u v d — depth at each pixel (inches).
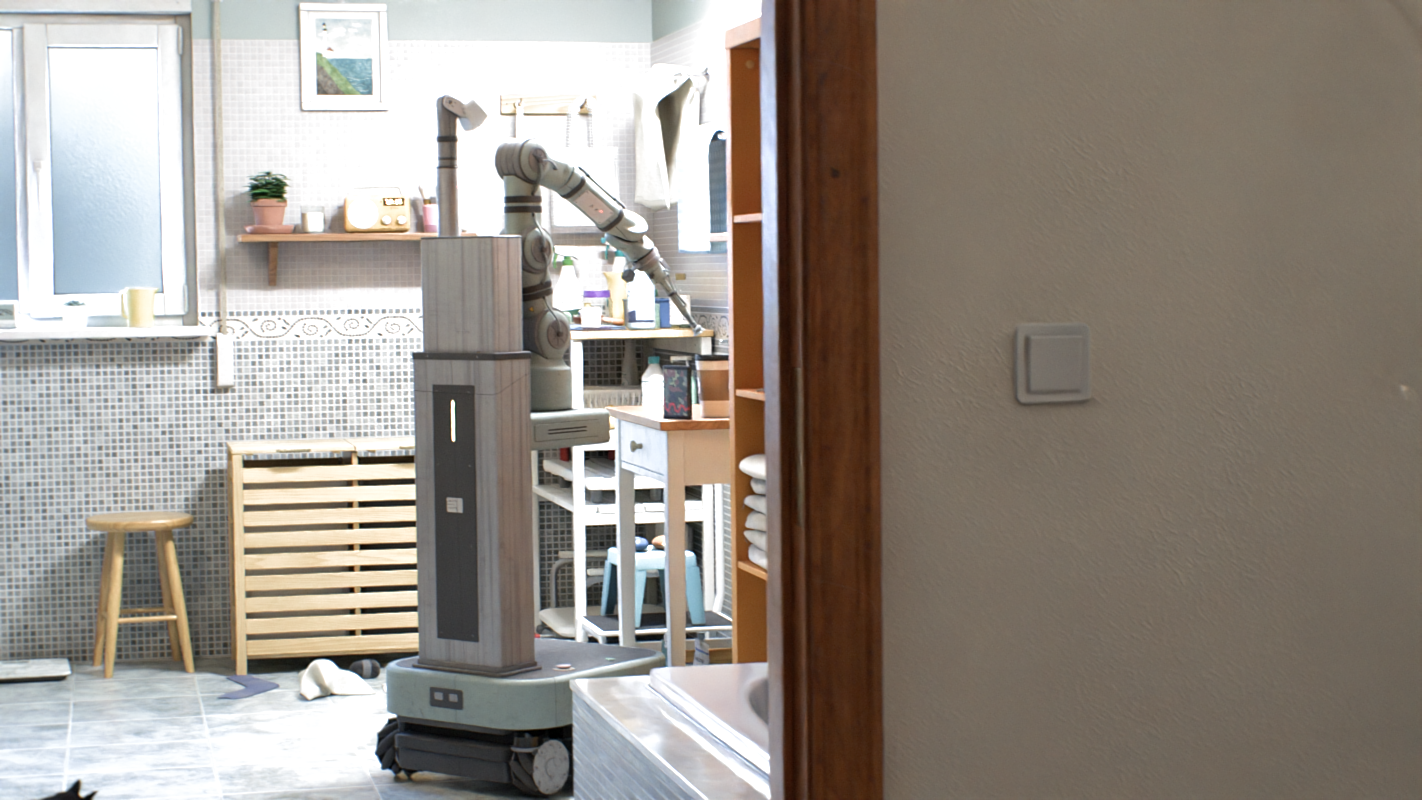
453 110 224.84
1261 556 103.38
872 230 97.90
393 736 222.97
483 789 218.98
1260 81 102.35
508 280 216.74
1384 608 104.83
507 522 216.39
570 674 216.85
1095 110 100.72
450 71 300.86
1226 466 102.82
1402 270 104.27
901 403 99.39
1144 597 102.24
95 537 293.72
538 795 214.51
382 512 284.73
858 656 98.76
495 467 215.21
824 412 98.17
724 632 276.51
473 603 217.40
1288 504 103.56
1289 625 103.83
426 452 220.00
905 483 99.59
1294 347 103.28
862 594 98.66
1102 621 101.86
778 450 100.33
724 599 276.13
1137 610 102.20
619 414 246.87
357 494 283.97
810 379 98.09
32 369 291.11
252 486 282.30
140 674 284.50
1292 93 102.71
